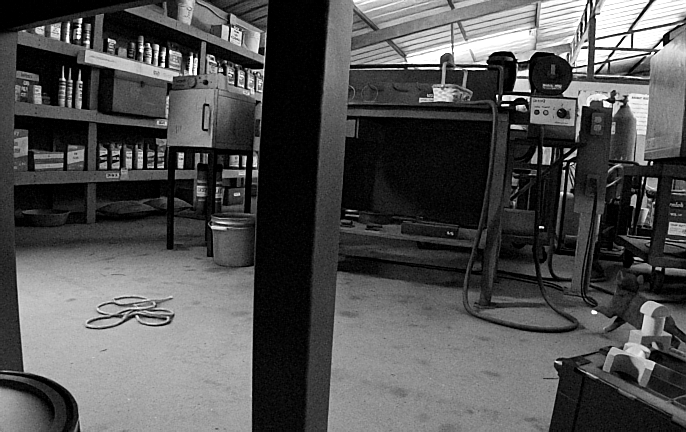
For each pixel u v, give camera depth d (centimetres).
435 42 831.0
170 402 100.6
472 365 132.0
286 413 34.1
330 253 35.0
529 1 611.5
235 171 510.9
